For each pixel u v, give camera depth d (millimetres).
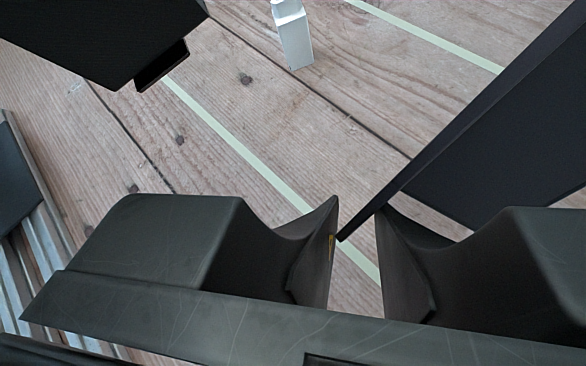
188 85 398
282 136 332
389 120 305
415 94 308
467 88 296
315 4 390
